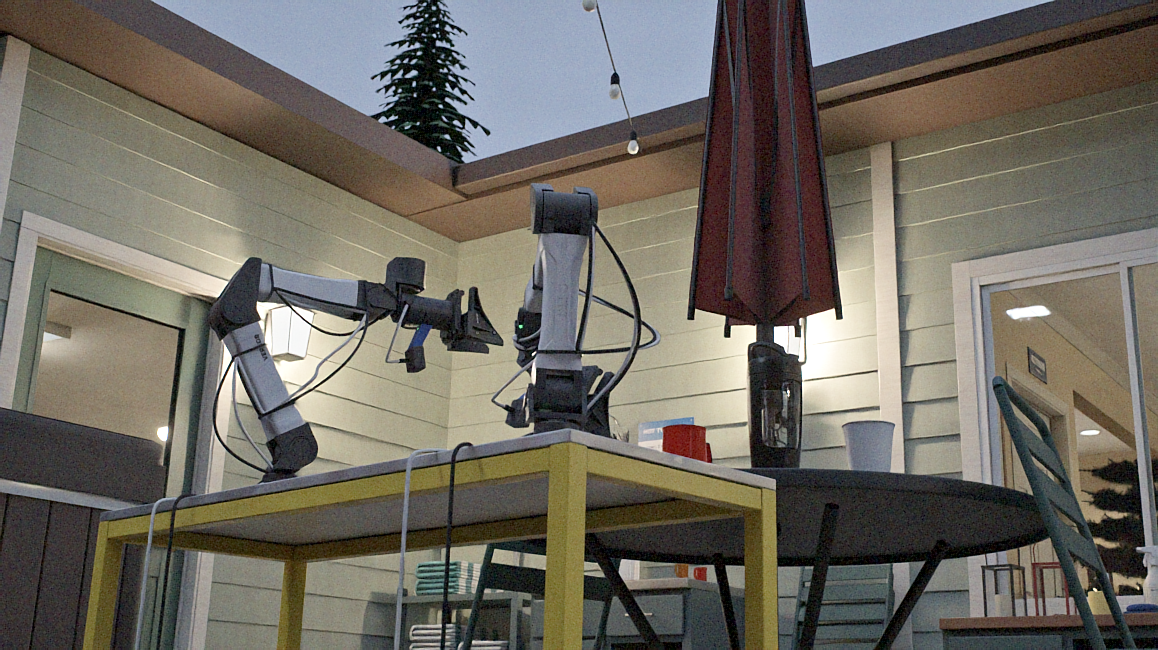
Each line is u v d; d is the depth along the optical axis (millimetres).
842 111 5472
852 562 2971
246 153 5924
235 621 5501
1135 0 4701
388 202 6572
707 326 6042
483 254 6963
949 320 5380
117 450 2960
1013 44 4969
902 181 5662
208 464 5501
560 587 1474
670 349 6132
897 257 5584
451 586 5975
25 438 2776
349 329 6302
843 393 5572
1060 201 5245
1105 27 4834
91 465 2897
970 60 5094
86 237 5164
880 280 5595
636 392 6179
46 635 2771
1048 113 5362
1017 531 2541
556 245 1869
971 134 5532
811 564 3006
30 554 2767
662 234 6322
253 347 2264
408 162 6186
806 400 5663
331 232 6294
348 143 5908
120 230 5314
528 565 6285
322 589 5926
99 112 5311
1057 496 2137
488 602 5975
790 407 2130
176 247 5533
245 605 5561
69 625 2818
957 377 5304
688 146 5837
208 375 5645
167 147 5566
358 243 6436
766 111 2755
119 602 2929
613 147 5937
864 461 2201
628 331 6294
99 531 2236
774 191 2687
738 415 5834
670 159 5976
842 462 5497
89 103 5279
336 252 6307
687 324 6110
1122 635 2227
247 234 5867
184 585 5394
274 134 5835
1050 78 5156
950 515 2373
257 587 5632
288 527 2257
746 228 2631
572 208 1879
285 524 2223
